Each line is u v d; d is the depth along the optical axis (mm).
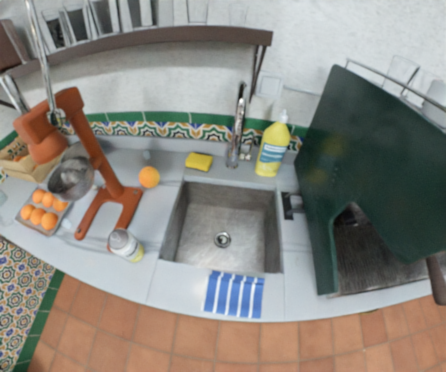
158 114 605
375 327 793
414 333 677
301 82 466
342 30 312
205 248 630
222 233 676
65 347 642
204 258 603
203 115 595
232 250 629
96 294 959
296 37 363
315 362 707
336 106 345
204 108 590
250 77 484
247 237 668
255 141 665
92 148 374
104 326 815
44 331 666
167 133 681
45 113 204
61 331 706
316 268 359
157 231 474
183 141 670
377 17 252
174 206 553
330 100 371
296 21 329
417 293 305
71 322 771
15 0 228
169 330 875
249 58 437
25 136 191
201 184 657
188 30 226
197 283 384
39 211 433
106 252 411
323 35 339
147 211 517
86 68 467
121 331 818
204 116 597
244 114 326
